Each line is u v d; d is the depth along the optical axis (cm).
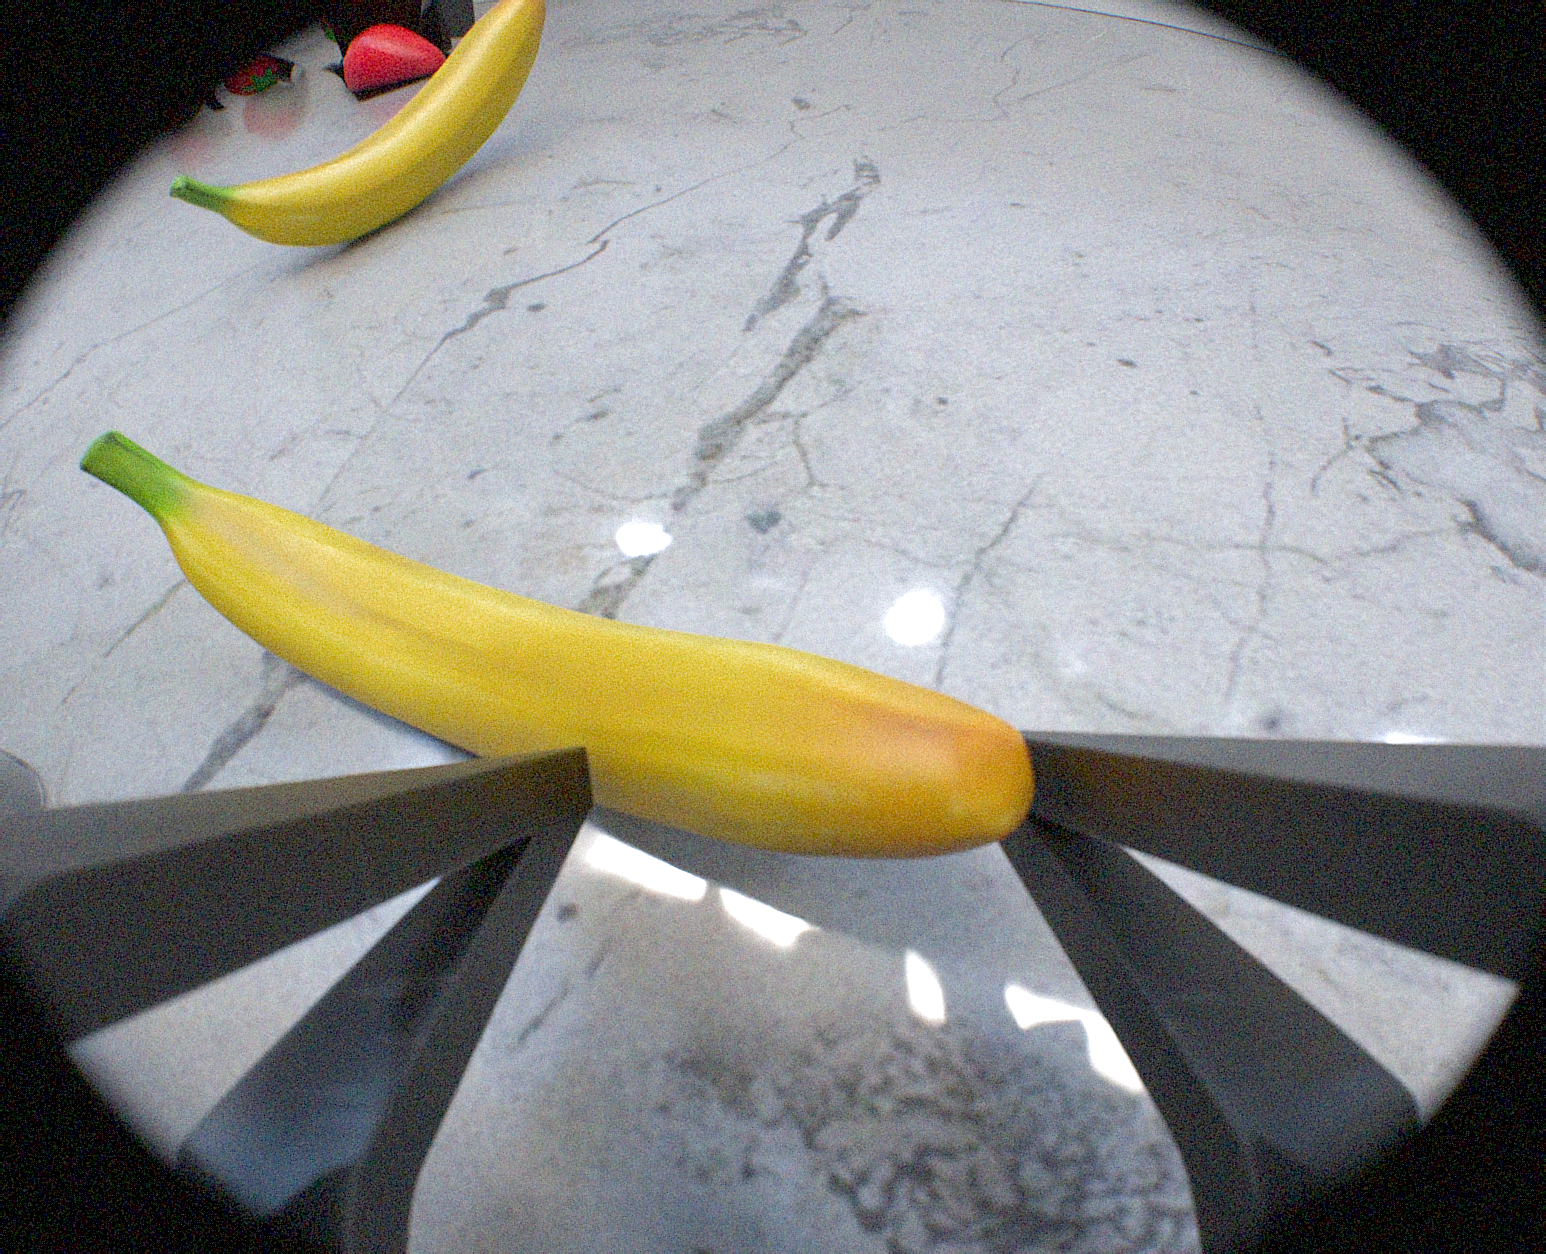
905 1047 12.1
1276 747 5.5
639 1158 11.4
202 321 27.6
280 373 24.6
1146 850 5.8
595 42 43.7
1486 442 18.4
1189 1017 5.6
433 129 28.2
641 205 28.6
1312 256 23.7
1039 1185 10.7
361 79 42.3
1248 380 20.2
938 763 6.8
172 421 23.9
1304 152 28.7
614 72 39.1
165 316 28.5
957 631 16.5
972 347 21.8
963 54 36.8
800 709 7.7
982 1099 11.5
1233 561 16.9
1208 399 19.9
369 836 5.3
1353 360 20.5
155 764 16.3
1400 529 17.0
